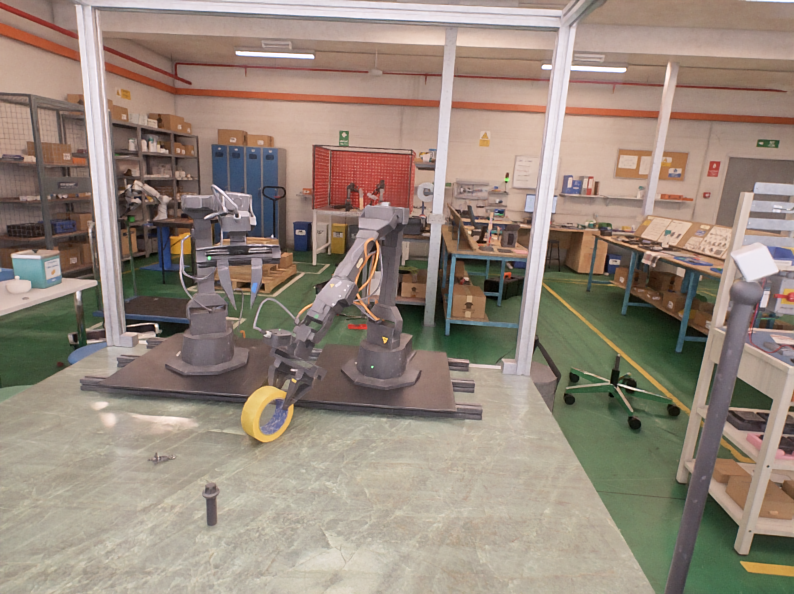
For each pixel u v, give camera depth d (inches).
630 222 327.47
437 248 173.37
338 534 29.01
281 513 30.52
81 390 45.30
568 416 115.00
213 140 334.28
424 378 49.10
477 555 28.00
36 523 28.50
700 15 188.16
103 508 30.05
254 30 215.18
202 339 47.62
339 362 52.01
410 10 46.73
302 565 26.57
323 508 31.19
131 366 47.92
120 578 25.07
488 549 28.51
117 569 25.61
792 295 77.69
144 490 31.93
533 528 30.47
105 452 35.85
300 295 214.10
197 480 33.26
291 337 37.88
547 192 50.29
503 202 321.13
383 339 48.23
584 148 318.36
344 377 48.22
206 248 33.40
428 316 179.65
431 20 46.64
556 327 187.65
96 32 49.34
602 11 189.89
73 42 233.61
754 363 73.04
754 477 71.15
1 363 126.27
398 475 35.11
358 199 316.24
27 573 25.04
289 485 33.29
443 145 164.83
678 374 145.92
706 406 87.22
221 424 40.71
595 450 100.68
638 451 101.25
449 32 156.39
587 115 313.46
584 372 131.18
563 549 28.85
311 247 347.35
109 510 29.91
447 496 33.09
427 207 334.75
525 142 320.09
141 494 31.52
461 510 31.76
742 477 79.68
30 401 42.71
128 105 279.57
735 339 18.59
